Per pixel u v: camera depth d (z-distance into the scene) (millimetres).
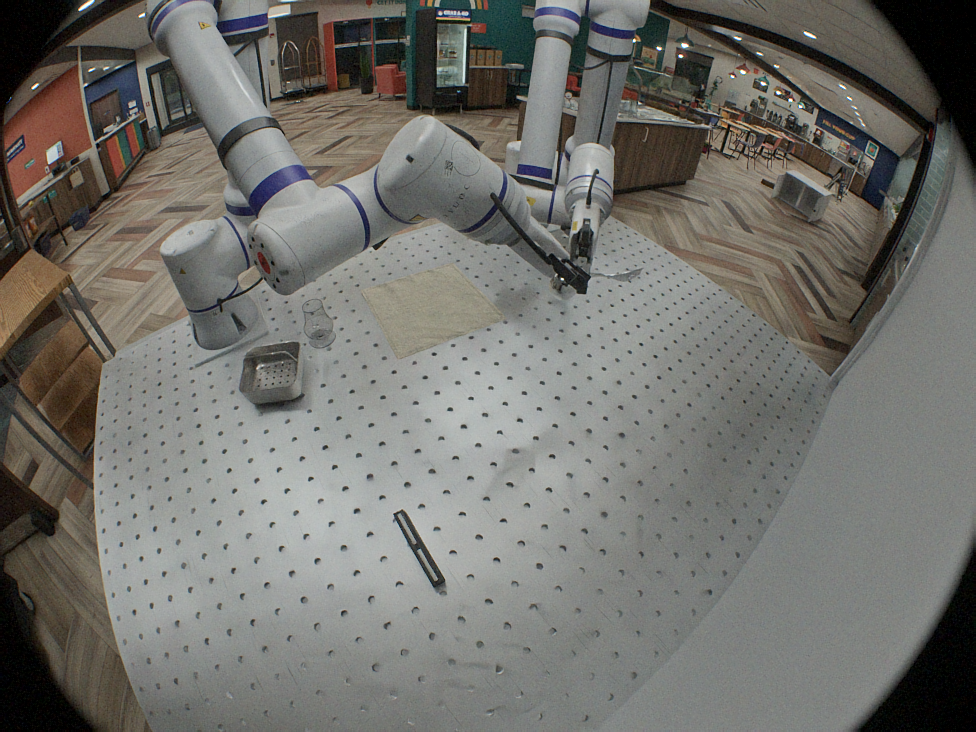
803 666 172
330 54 8174
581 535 600
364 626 479
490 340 914
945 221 347
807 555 346
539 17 644
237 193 708
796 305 2515
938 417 208
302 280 403
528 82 6940
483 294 1032
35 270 813
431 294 1023
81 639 675
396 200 419
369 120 5639
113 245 2854
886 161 6521
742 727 163
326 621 476
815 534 370
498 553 577
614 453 714
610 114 876
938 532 114
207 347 828
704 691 273
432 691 417
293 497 617
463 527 606
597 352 903
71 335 1262
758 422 767
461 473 677
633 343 932
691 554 565
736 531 587
